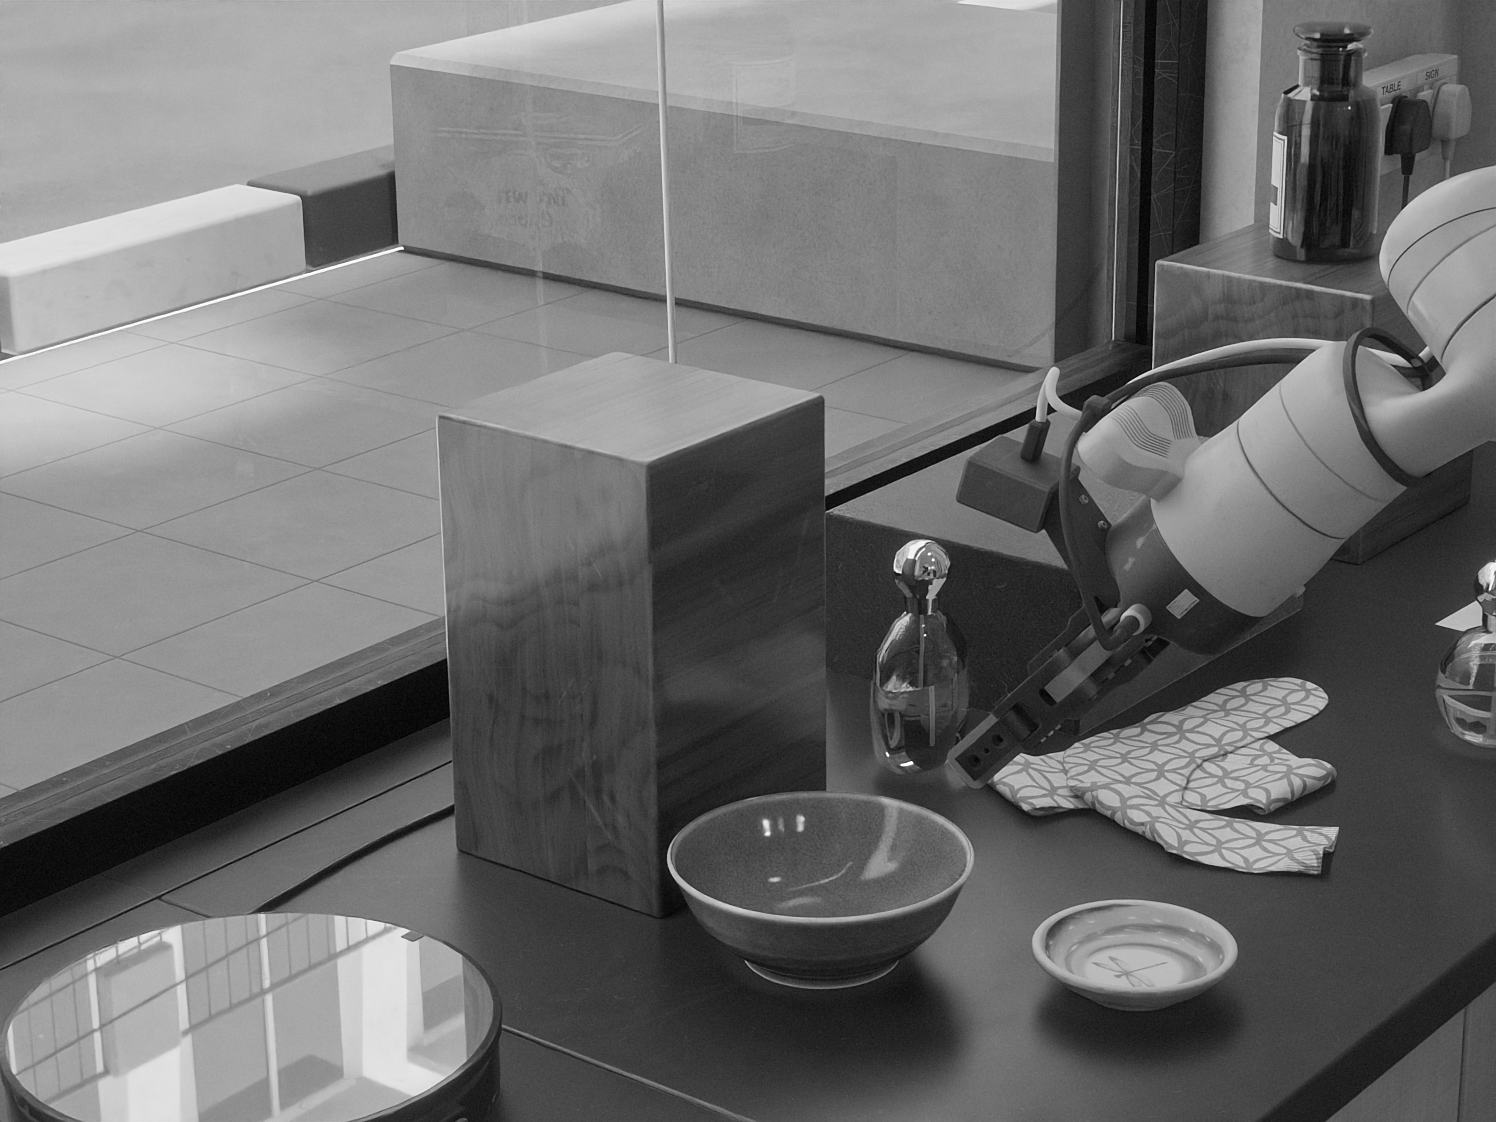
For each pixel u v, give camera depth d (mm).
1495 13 2594
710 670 1593
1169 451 1403
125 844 1676
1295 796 1721
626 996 1527
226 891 1642
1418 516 2133
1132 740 1805
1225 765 1765
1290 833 1685
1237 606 1393
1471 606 2006
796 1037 1486
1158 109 2382
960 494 1441
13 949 1583
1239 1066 1454
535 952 1572
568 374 1662
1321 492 1357
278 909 1621
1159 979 1517
